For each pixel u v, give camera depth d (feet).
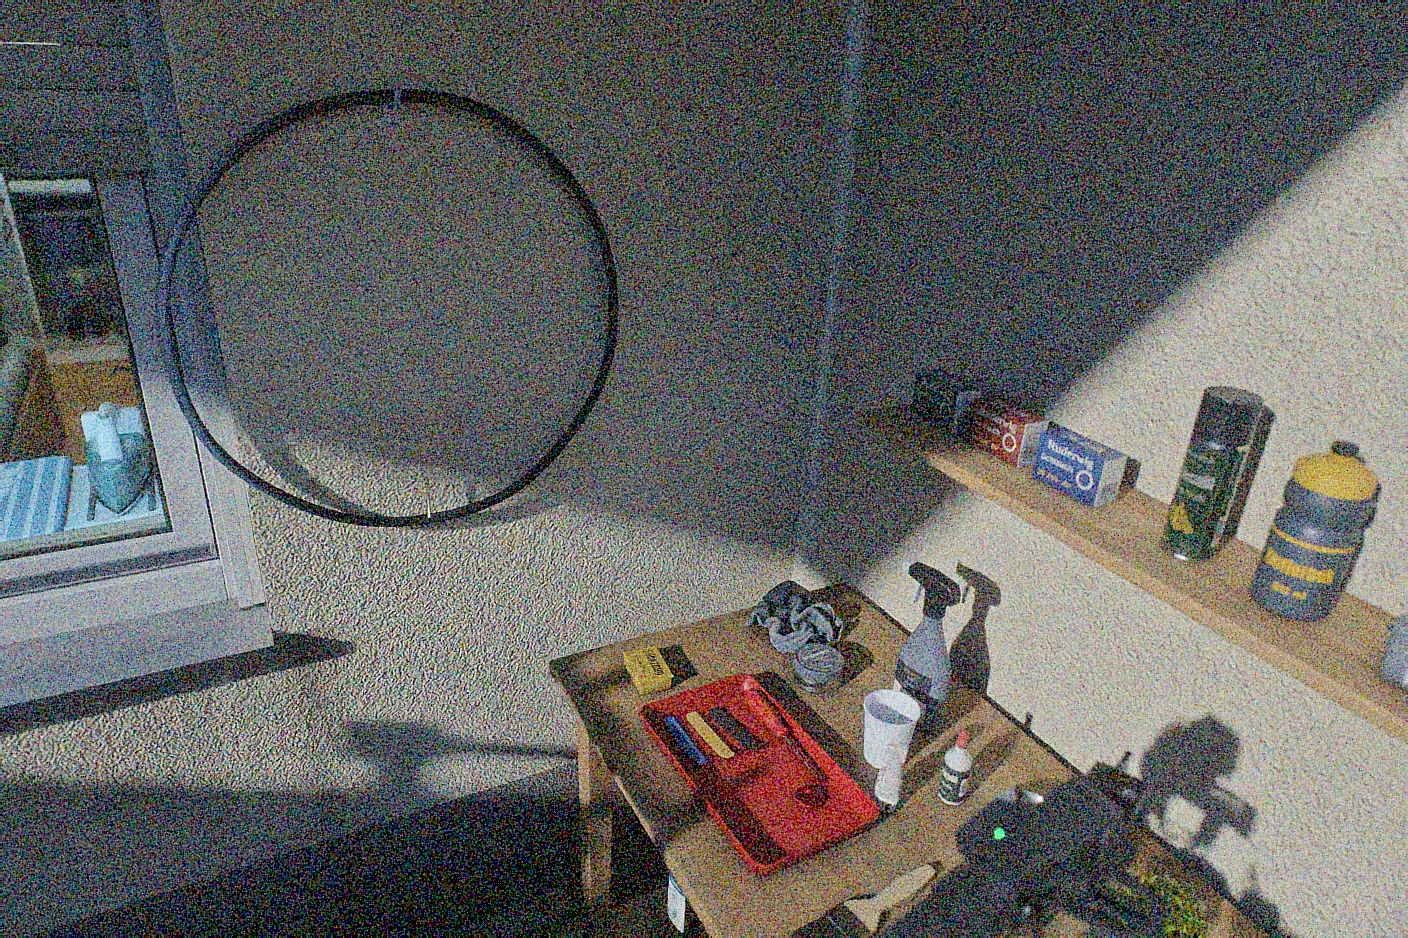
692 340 5.476
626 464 5.603
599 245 4.966
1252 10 3.260
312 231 4.278
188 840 5.215
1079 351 4.144
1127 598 4.134
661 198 5.027
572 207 4.814
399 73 4.189
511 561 5.491
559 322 5.033
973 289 4.648
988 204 4.471
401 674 5.442
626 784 4.268
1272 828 3.701
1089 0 3.815
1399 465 3.086
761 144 5.182
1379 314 3.065
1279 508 3.124
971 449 4.290
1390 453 3.104
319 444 4.682
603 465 5.528
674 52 4.744
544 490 5.405
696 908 3.730
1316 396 3.283
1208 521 3.346
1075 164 4.003
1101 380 4.067
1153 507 3.829
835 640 5.324
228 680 4.951
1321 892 3.566
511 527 5.399
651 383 5.460
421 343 4.723
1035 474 4.023
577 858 6.757
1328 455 2.975
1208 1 3.390
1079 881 2.510
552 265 4.887
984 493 3.980
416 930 6.293
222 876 5.412
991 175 4.425
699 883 3.787
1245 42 3.299
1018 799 2.482
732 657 5.168
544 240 4.813
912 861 3.939
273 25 3.895
